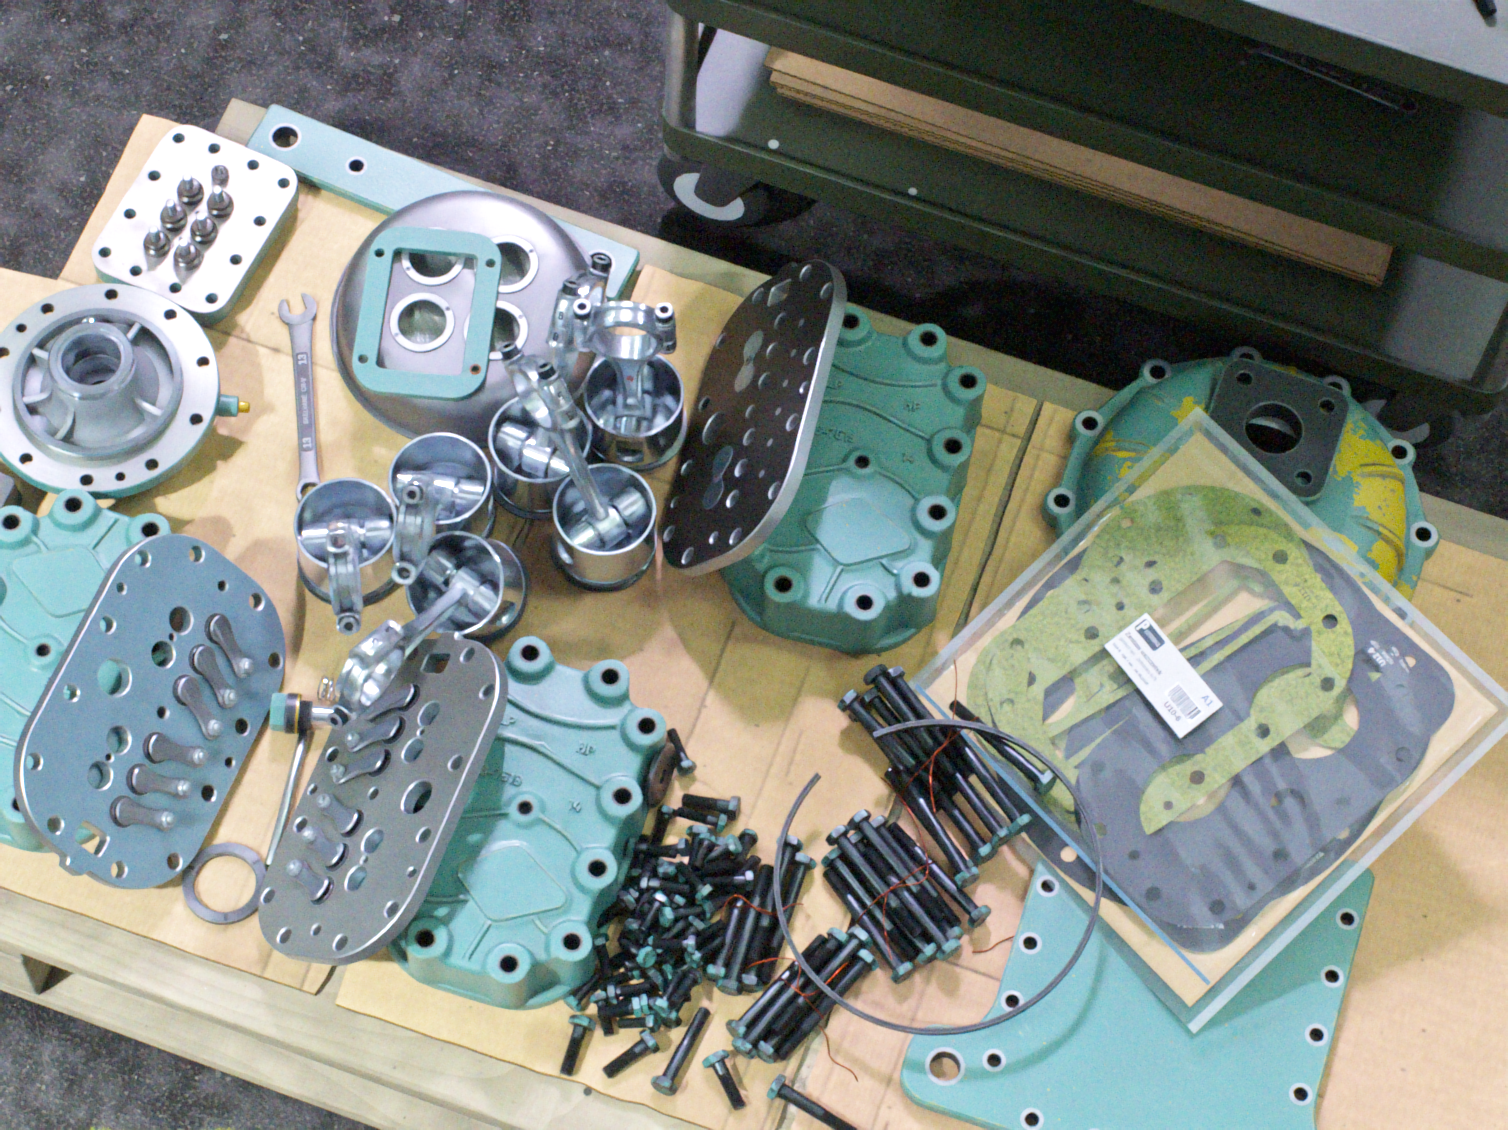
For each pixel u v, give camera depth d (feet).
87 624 7.675
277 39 9.439
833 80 8.760
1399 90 8.165
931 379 8.276
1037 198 8.726
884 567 8.046
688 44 8.368
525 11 9.509
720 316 8.541
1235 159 7.978
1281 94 8.148
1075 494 8.280
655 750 7.855
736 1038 7.666
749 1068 7.698
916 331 8.303
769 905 7.796
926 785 7.946
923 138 8.779
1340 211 7.984
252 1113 8.116
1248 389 8.189
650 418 8.249
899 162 8.758
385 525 8.060
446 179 8.636
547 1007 7.743
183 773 7.821
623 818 7.736
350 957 7.498
